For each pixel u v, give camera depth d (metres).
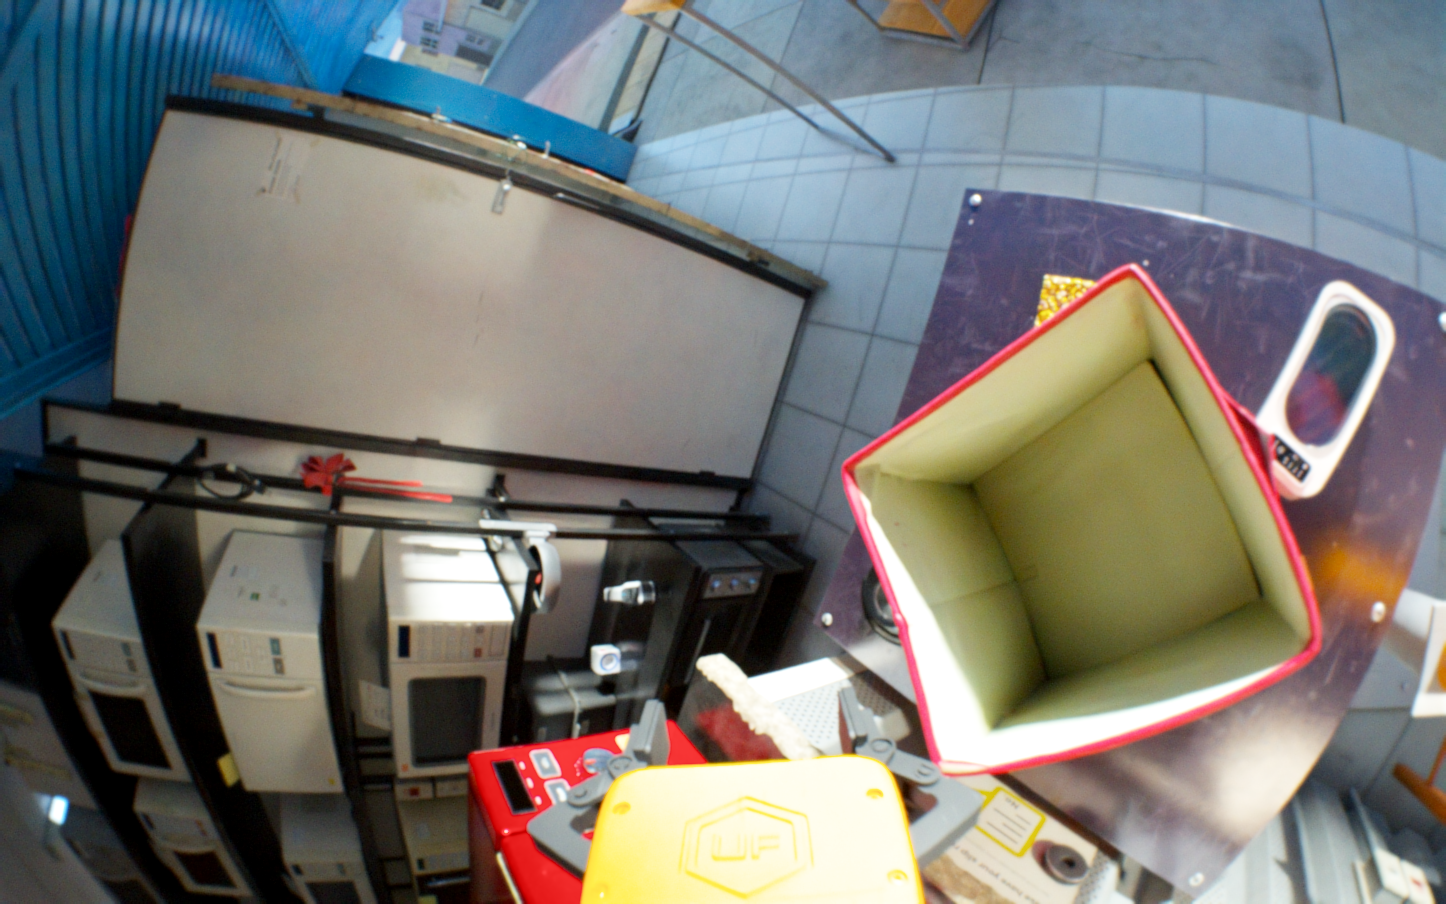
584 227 1.313
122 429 0.699
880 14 1.683
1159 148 0.895
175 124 0.561
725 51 2.614
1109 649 0.412
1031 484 0.508
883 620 0.606
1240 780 0.266
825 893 0.098
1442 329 0.134
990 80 1.303
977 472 0.544
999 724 0.368
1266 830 0.334
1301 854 0.250
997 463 0.539
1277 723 0.255
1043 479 0.495
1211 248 0.370
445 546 1.225
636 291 1.471
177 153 0.595
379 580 1.187
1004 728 0.359
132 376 0.676
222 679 0.655
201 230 0.710
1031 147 1.207
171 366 0.749
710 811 0.136
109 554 0.632
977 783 0.506
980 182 1.349
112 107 0.369
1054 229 0.529
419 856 1.075
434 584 1.044
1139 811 0.346
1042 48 1.140
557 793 0.426
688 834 0.127
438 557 1.179
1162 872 0.293
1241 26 0.593
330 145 0.847
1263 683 0.154
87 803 0.366
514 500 1.309
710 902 0.099
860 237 1.715
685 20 3.158
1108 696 0.302
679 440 1.734
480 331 1.241
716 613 1.577
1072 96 1.083
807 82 2.010
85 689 0.420
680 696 2.069
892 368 1.568
